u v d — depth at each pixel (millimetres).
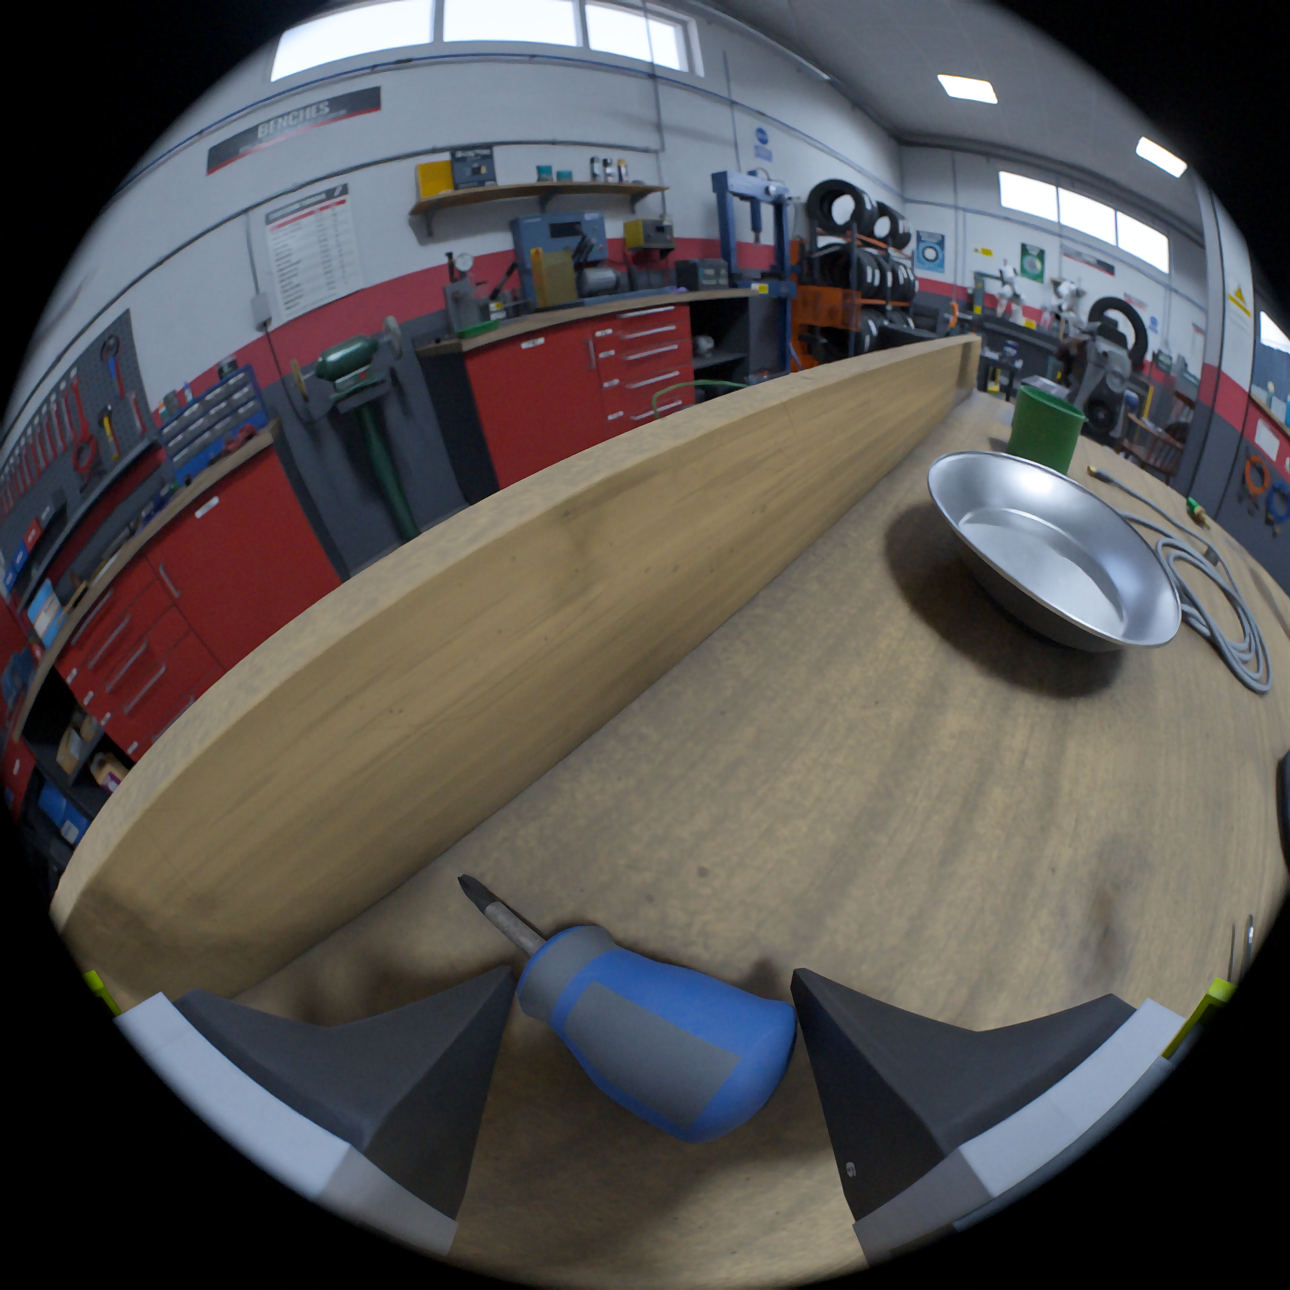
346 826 75
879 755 118
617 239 1972
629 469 96
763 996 73
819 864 97
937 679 135
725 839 106
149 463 774
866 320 3361
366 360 1230
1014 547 165
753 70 1479
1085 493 159
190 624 836
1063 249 2517
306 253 924
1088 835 77
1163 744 85
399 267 1299
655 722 137
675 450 104
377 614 67
